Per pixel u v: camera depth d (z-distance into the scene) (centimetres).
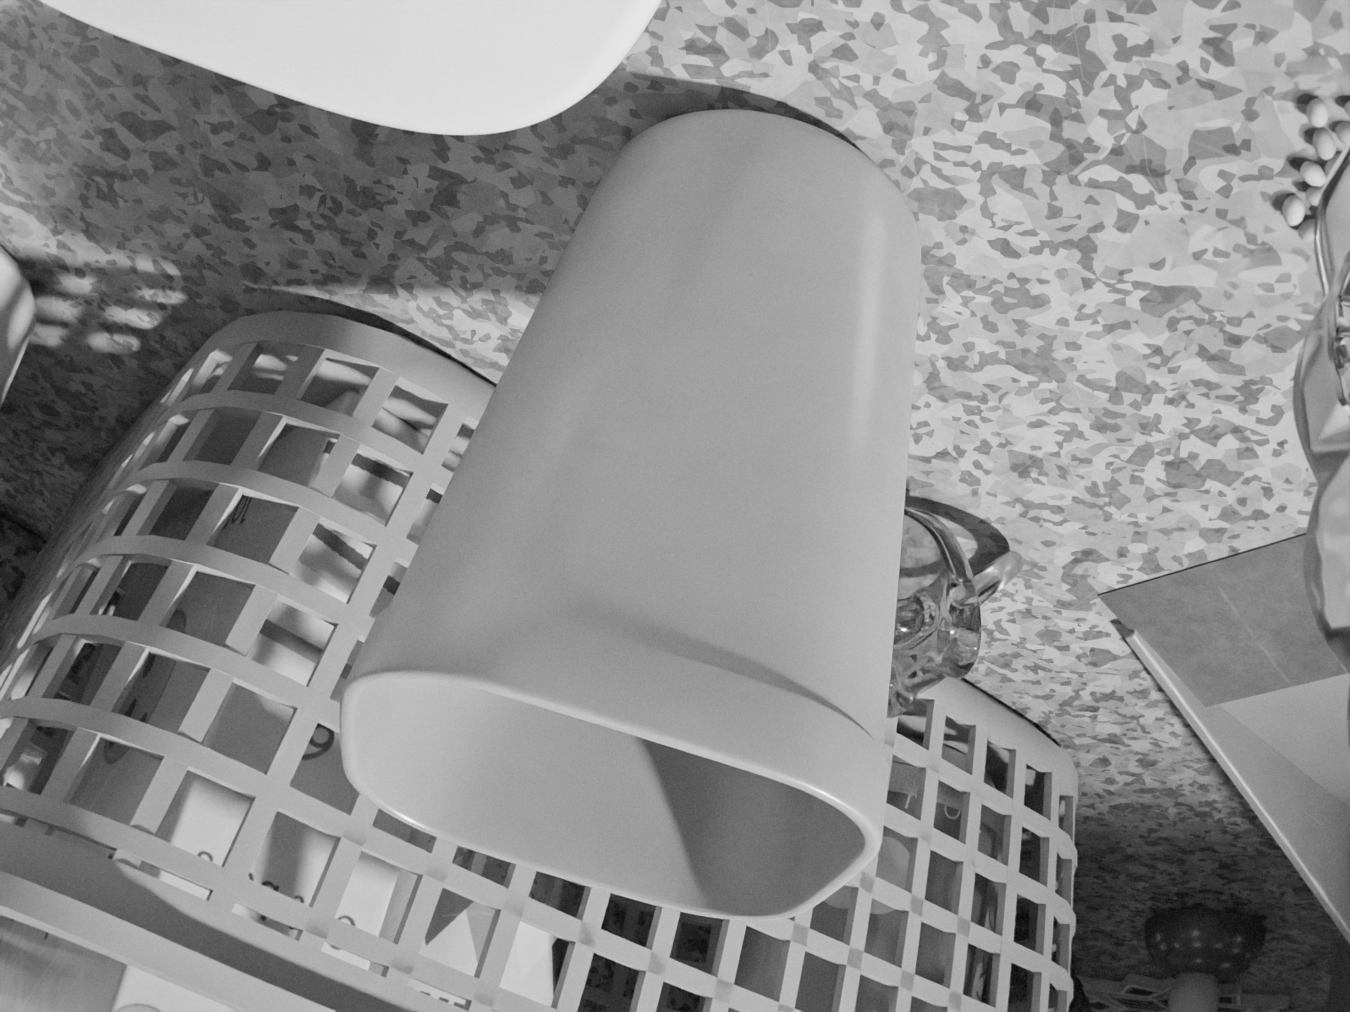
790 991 27.7
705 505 16.8
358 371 28.9
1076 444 26.0
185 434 26.1
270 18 16.5
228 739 25.8
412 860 23.7
